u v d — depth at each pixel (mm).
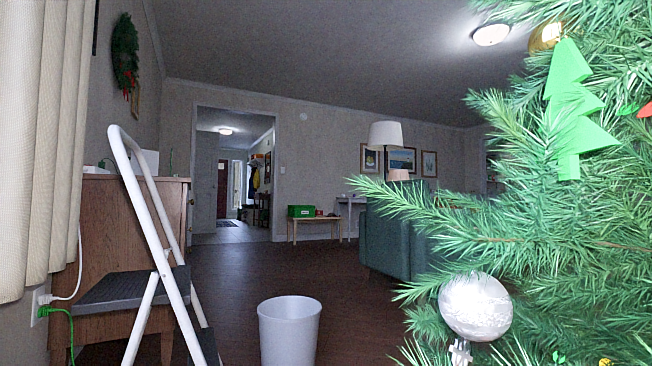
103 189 1104
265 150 7678
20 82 504
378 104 5137
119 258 1115
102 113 1518
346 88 4418
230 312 1772
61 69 639
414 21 2741
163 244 1182
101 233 1094
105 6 1492
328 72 3870
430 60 3499
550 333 343
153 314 1155
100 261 1089
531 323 347
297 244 4452
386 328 1581
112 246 1107
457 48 3216
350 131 5442
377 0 2460
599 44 202
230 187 9881
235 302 1943
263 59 3533
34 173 588
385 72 3845
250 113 4650
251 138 8211
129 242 1132
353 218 5378
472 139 6629
